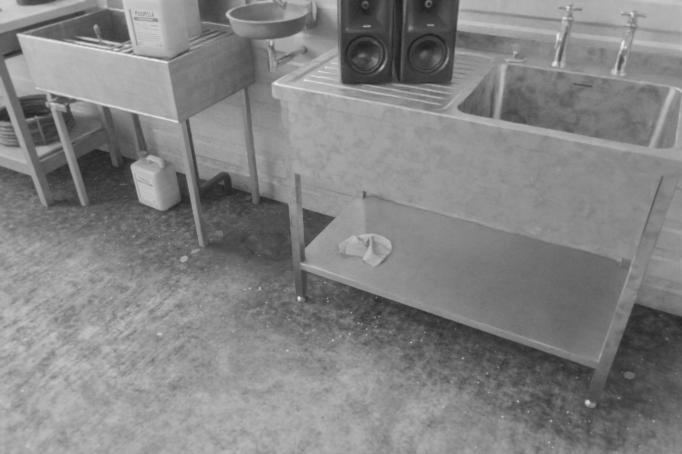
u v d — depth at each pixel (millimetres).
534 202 1532
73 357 2034
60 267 2469
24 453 1716
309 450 1708
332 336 2099
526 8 1867
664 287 2128
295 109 1765
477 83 1721
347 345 2060
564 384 1897
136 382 1935
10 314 2226
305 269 2145
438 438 1735
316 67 1880
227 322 2169
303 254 2140
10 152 2852
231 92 2424
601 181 1415
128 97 2257
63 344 2088
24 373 1976
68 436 1762
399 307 2222
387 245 2216
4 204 2911
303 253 2138
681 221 1971
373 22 1645
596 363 1719
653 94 1709
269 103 2593
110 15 2770
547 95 1859
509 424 1772
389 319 2168
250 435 1755
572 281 2027
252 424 1788
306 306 2236
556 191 1486
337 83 1759
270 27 1974
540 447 1704
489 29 1958
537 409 1817
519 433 1745
